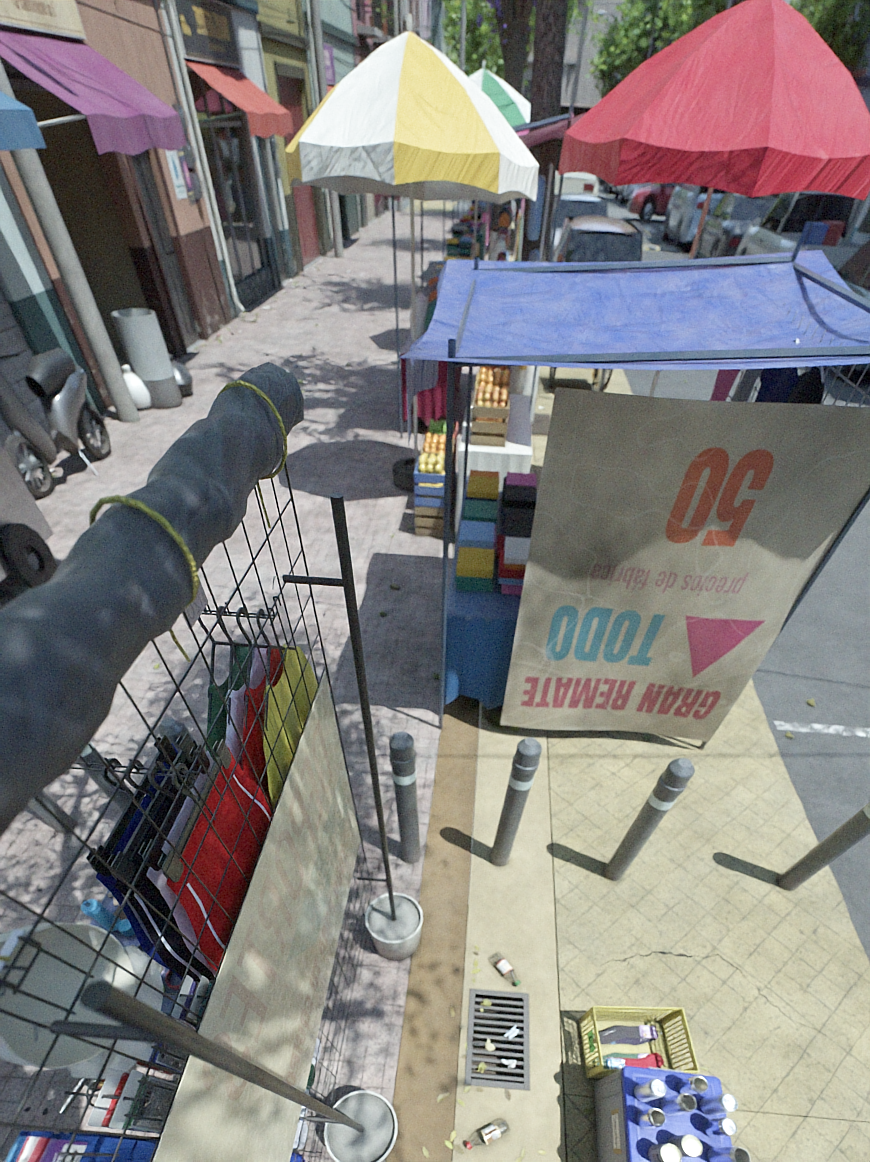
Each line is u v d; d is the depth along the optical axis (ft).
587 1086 7.292
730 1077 7.422
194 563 1.863
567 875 9.320
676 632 8.919
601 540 7.794
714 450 6.661
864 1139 7.018
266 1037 3.695
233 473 2.190
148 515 1.718
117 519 1.667
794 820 10.238
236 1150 3.307
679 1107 5.485
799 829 10.109
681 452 6.701
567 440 6.771
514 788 7.485
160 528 1.767
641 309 9.234
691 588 8.200
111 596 1.516
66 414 17.202
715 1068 7.487
